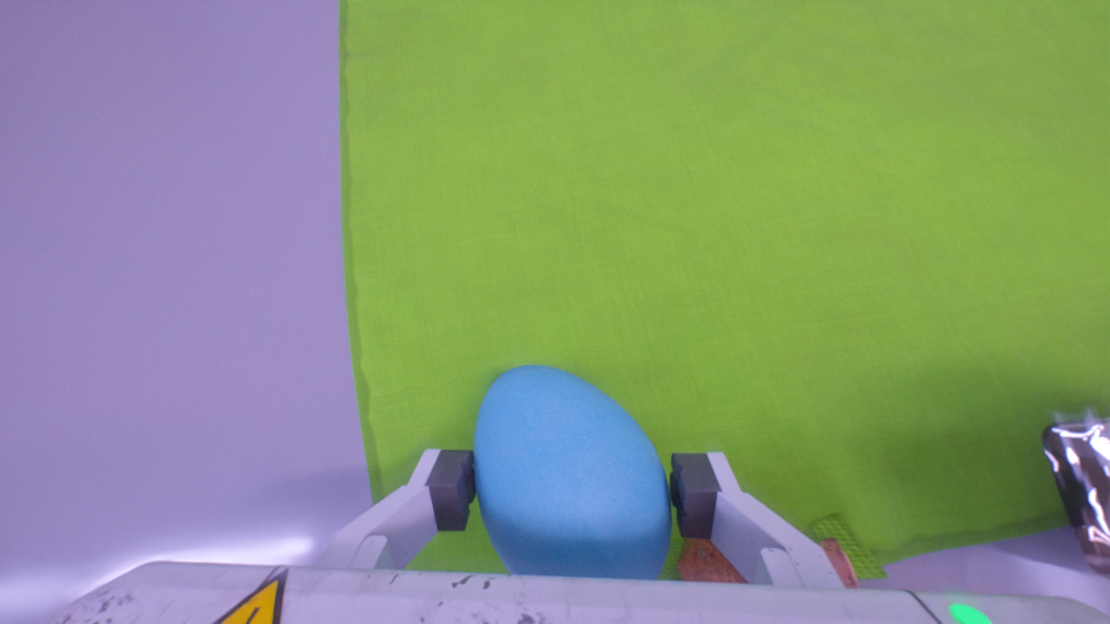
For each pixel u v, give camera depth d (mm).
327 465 171
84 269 205
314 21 240
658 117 205
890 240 179
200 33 244
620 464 111
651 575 111
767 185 191
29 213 217
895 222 182
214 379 185
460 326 183
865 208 184
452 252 193
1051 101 192
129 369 189
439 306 186
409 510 110
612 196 195
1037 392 155
